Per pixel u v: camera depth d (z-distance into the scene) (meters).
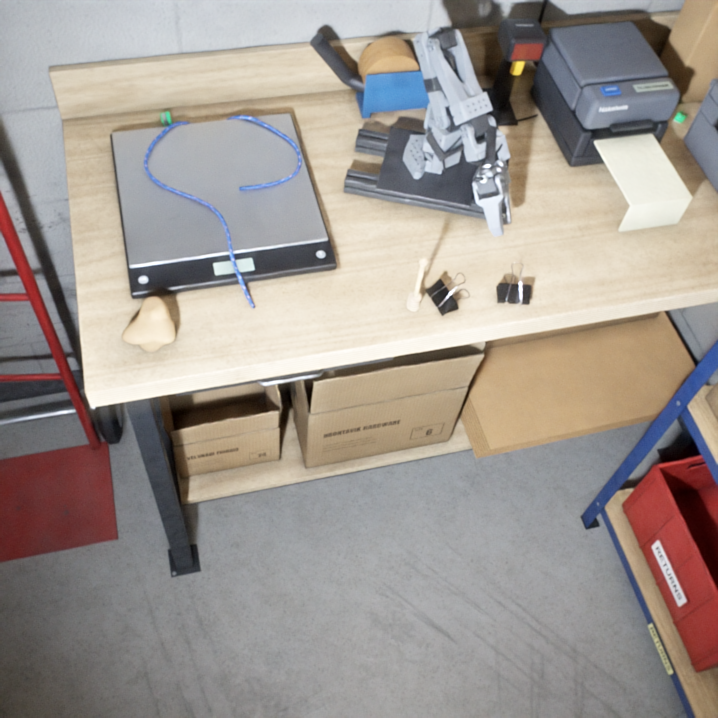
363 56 1.453
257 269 1.276
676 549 1.749
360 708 1.802
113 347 1.200
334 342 1.233
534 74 1.619
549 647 1.905
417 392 1.708
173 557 1.873
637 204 1.352
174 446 1.725
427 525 2.048
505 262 1.345
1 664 1.796
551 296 1.313
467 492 2.106
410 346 1.261
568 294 1.318
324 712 1.792
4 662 1.799
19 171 1.549
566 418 1.972
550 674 1.872
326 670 1.841
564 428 1.956
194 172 1.373
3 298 1.552
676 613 1.790
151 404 1.316
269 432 1.772
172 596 1.906
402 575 1.974
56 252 1.749
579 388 2.021
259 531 2.008
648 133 1.448
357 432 1.798
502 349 2.069
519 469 2.153
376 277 1.308
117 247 1.303
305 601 1.923
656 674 1.888
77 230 1.316
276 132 1.435
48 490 2.017
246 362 1.203
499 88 1.498
